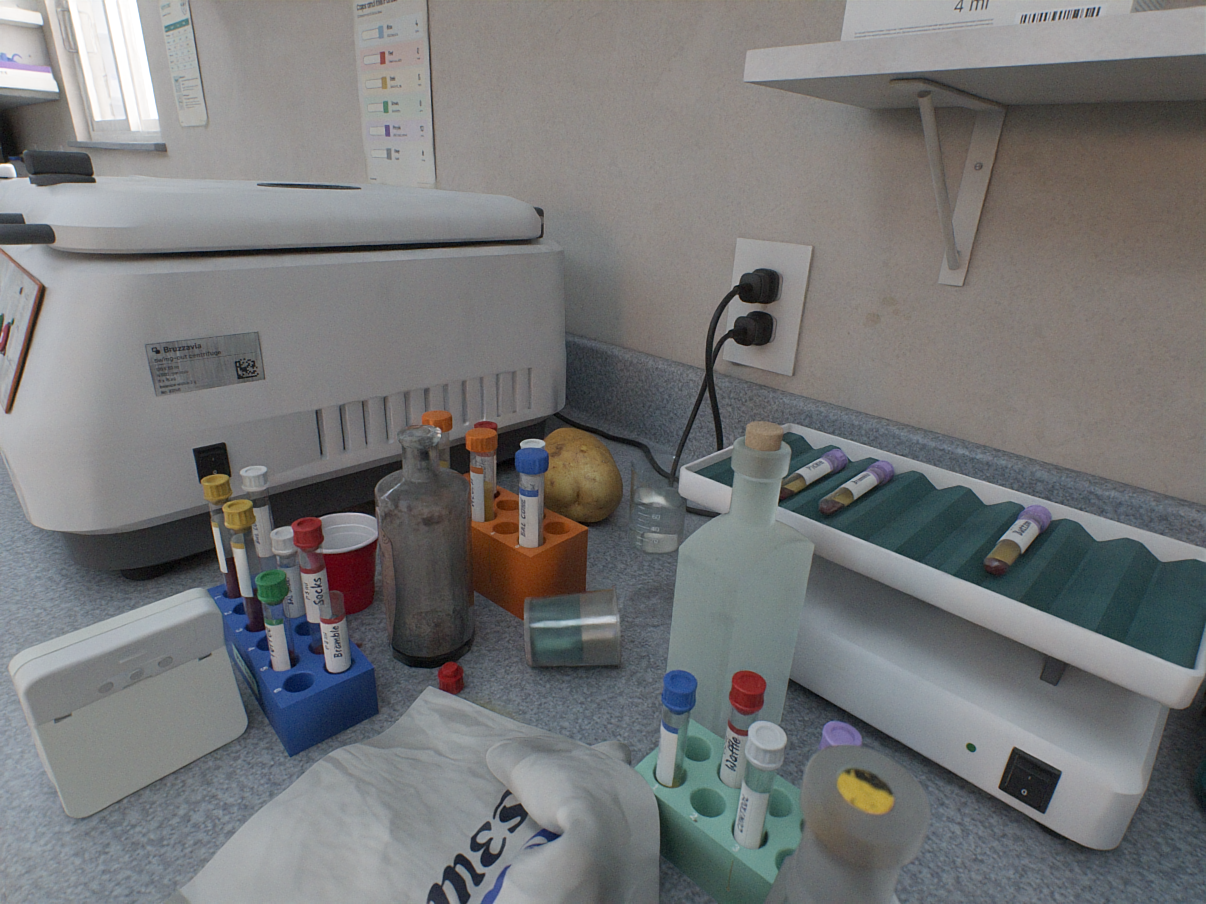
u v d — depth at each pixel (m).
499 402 0.654
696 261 0.733
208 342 0.459
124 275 0.420
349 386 0.539
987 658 0.376
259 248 0.473
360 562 0.465
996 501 0.439
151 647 0.334
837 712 0.413
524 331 0.647
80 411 0.425
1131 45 0.312
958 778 0.371
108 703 0.330
